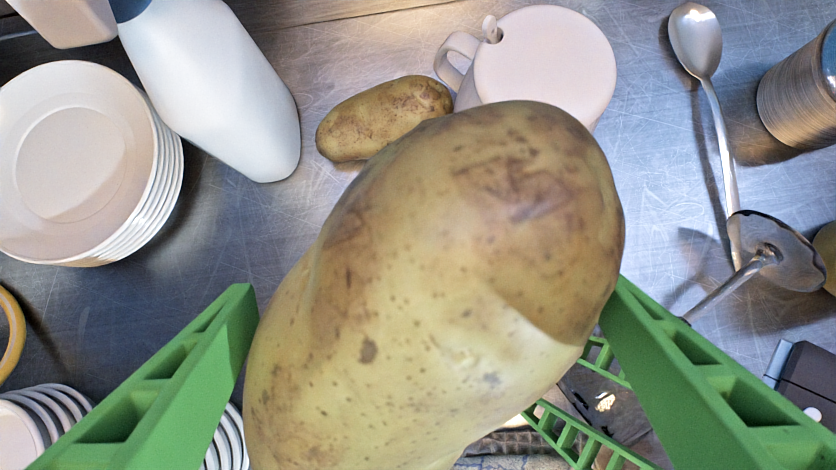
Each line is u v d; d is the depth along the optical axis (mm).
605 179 75
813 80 309
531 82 259
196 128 257
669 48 376
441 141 71
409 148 74
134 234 340
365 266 69
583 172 69
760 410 63
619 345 89
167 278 372
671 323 79
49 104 351
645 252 357
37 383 367
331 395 74
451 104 343
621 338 88
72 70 345
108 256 345
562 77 259
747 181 360
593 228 68
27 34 352
